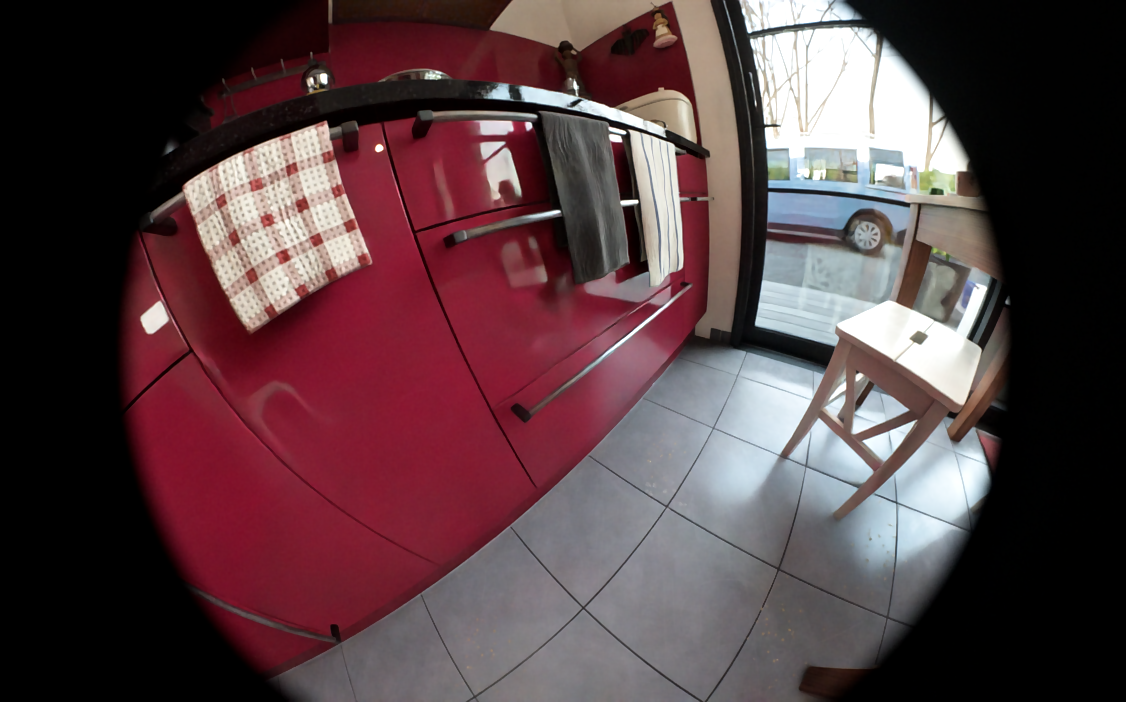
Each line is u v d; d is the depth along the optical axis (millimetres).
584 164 303
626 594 385
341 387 217
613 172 356
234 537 107
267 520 149
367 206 189
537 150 300
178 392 73
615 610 359
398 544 300
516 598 409
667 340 806
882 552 199
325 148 115
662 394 913
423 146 203
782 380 788
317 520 202
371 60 330
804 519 377
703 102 598
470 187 259
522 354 393
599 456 739
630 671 239
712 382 896
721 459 614
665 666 232
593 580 427
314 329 184
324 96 101
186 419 80
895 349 228
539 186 324
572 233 340
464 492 379
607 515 567
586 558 477
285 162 96
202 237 64
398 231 221
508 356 375
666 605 342
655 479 624
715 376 920
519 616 371
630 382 687
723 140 644
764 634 216
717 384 879
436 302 277
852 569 220
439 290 275
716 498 522
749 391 799
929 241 189
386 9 230
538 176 317
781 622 220
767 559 345
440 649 293
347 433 229
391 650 267
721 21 330
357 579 246
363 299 215
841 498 364
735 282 923
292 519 175
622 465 692
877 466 251
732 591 320
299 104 89
